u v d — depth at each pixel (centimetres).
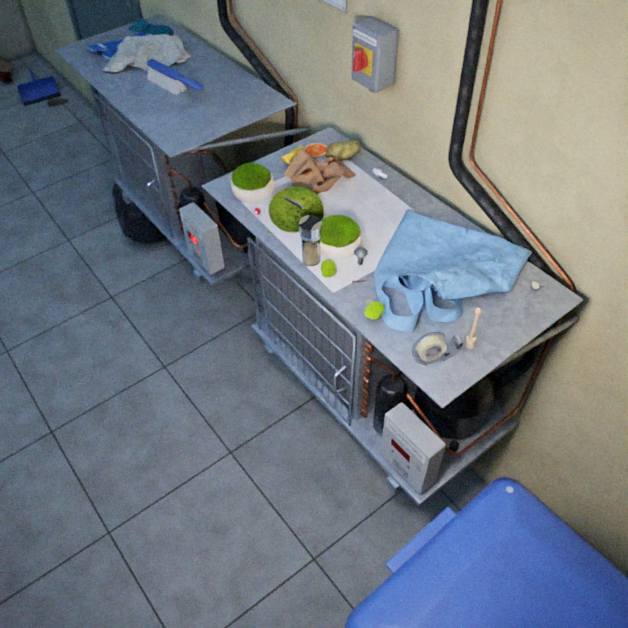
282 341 203.8
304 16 178.8
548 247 145.9
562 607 109.8
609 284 136.3
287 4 182.5
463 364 125.4
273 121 222.1
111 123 244.1
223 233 241.5
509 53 128.9
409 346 128.8
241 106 192.6
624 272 131.6
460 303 136.0
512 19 124.3
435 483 171.0
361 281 141.0
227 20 208.8
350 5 161.0
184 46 221.0
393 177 166.8
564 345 156.8
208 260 217.4
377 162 171.5
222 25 209.3
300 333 180.4
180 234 241.7
